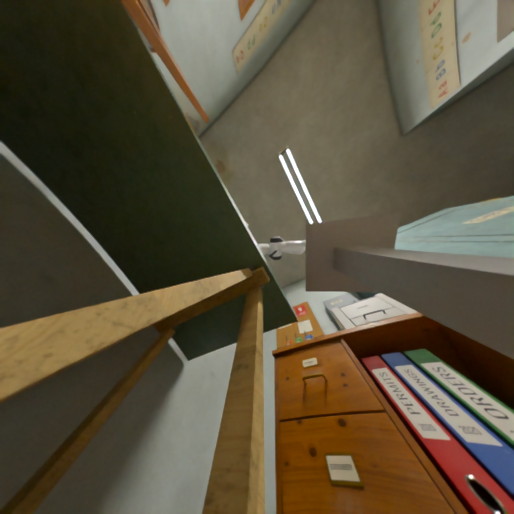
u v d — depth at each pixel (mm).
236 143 2049
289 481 390
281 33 1669
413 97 1547
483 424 389
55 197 612
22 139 544
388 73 1650
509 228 760
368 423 400
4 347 71
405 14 1444
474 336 169
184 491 557
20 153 560
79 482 408
